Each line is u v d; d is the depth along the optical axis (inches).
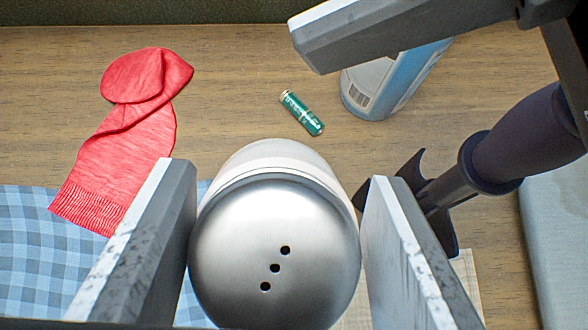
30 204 14.86
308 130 15.95
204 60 16.76
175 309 3.72
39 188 15.02
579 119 4.53
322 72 4.71
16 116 15.68
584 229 14.63
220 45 16.97
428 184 11.62
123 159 15.43
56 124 15.70
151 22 17.98
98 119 15.85
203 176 15.54
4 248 14.41
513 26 18.09
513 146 6.98
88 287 2.57
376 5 3.85
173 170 3.99
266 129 16.17
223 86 16.52
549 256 14.31
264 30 17.27
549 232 14.52
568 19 4.11
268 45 17.11
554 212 14.72
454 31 4.48
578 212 14.78
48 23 17.65
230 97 16.42
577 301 13.97
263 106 16.41
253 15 17.91
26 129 15.58
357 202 14.96
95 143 15.47
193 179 4.09
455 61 17.46
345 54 4.40
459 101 17.00
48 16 17.22
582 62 4.05
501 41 17.86
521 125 6.69
